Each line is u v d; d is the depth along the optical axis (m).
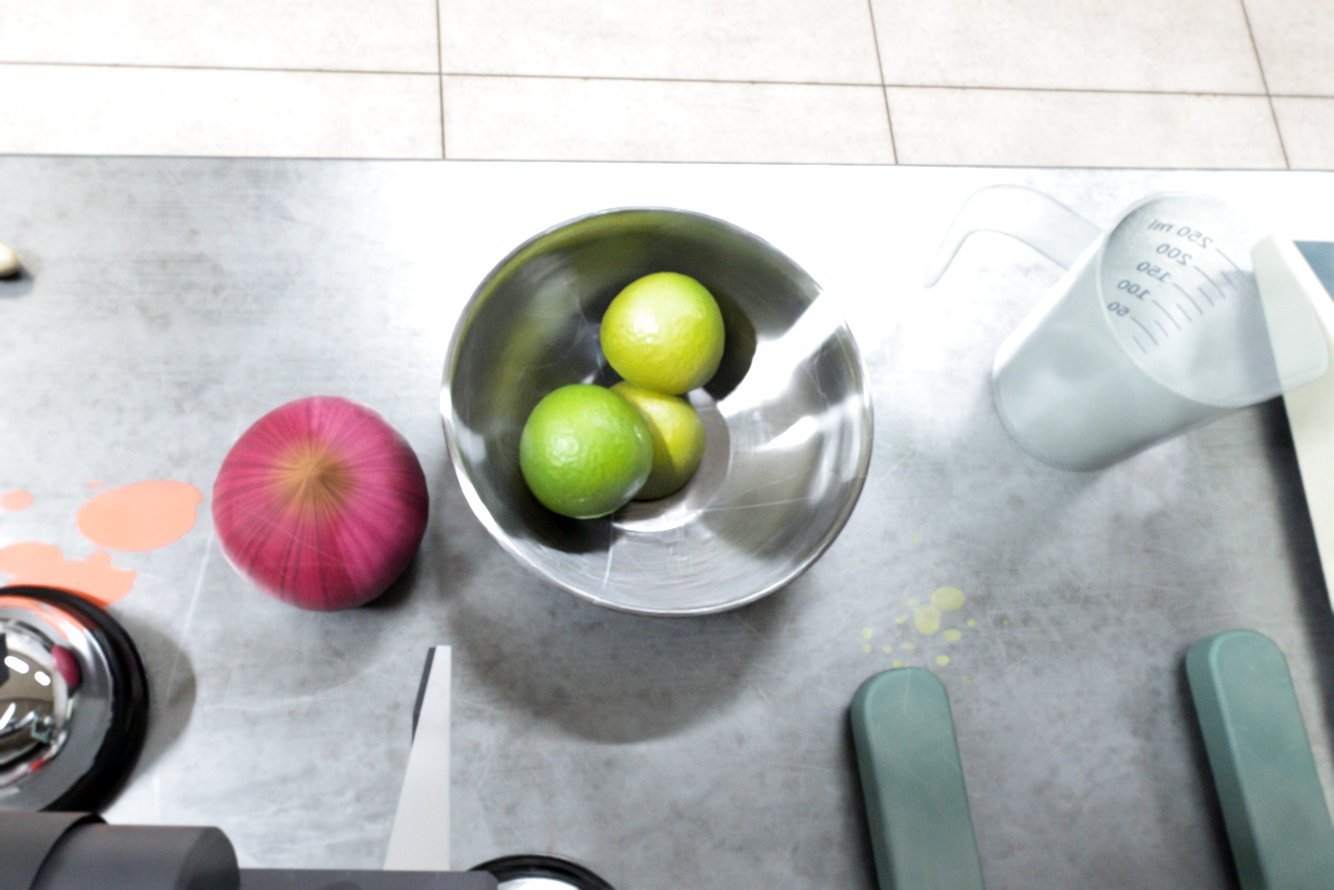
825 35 1.614
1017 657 0.444
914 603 0.444
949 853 0.395
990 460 0.468
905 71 1.619
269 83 1.447
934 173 0.506
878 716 0.405
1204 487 0.481
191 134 1.408
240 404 0.423
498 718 0.405
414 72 1.486
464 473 0.377
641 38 1.561
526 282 0.422
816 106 1.575
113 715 0.370
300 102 1.446
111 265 0.431
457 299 0.450
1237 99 1.706
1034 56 1.666
